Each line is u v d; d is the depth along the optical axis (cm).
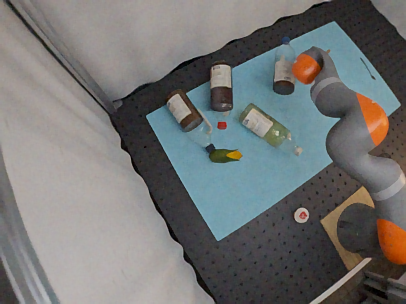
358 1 139.8
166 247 84.7
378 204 67.8
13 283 11.8
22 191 26.2
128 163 107.2
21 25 50.0
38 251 22.6
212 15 100.5
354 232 92.0
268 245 103.5
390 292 126.1
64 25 65.5
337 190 109.9
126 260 46.1
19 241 14.8
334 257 101.0
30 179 29.2
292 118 117.8
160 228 91.3
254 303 97.0
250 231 105.3
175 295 59.4
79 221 36.6
